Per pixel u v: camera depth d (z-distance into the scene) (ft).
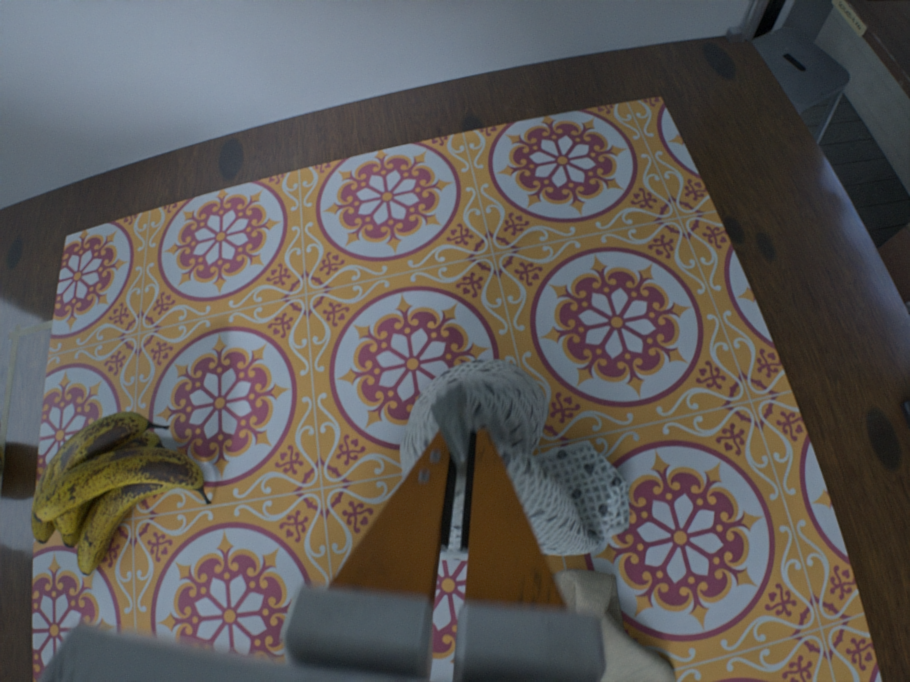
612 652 1.458
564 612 0.278
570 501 1.076
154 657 0.229
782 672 1.401
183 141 2.419
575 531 1.223
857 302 1.788
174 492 1.825
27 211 2.460
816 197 1.963
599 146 2.156
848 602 1.442
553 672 0.251
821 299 1.809
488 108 2.303
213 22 1.868
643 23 2.226
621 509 1.612
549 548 1.255
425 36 2.139
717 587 1.518
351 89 2.344
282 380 1.935
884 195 4.741
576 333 1.870
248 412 1.905
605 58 2.347
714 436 1.684
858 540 1.506
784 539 1.540
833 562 1.492
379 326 1.968
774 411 1.687
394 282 2.028
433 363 1.891
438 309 1.966
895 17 2.530
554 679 0.254
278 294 2.071
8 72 1.796
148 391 1.985
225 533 1.752
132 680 0.218
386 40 2.124
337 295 2.037
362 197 2.195
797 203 1.962
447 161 2.213
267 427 1.875
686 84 2.241
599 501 1.618
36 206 2.462
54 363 2.090
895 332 1.729
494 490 0.379
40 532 1.643
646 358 1.807
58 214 2.414
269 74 2.168
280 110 2.376
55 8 1.621
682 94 2.221
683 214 1.995
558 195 2.088
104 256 2.264
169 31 1.854
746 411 1.700
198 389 1.962
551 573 0.313
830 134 5.070
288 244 2.153
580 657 0.255
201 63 2.032
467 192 2.142
